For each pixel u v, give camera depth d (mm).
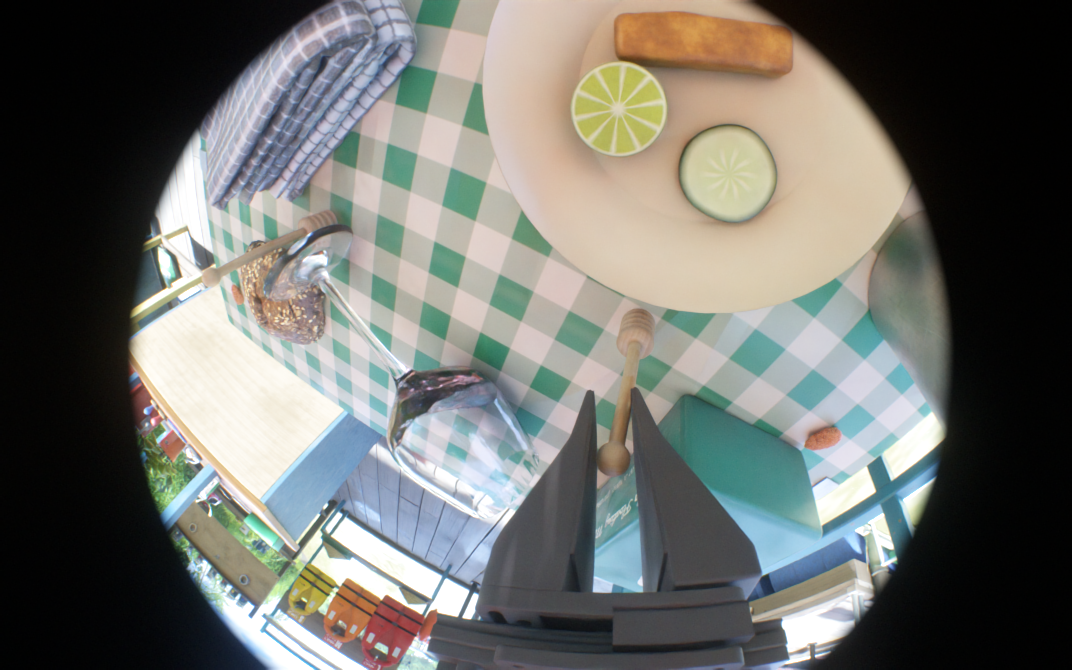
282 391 1159
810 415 188
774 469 176
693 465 162
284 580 18593
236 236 278
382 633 2486
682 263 155
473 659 58
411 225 208
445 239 206
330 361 332
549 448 288
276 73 96
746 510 152
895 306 108
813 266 128
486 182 177
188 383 970
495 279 211
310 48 91
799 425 195
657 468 90
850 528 488
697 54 94
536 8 105
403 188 194
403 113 165
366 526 3377
